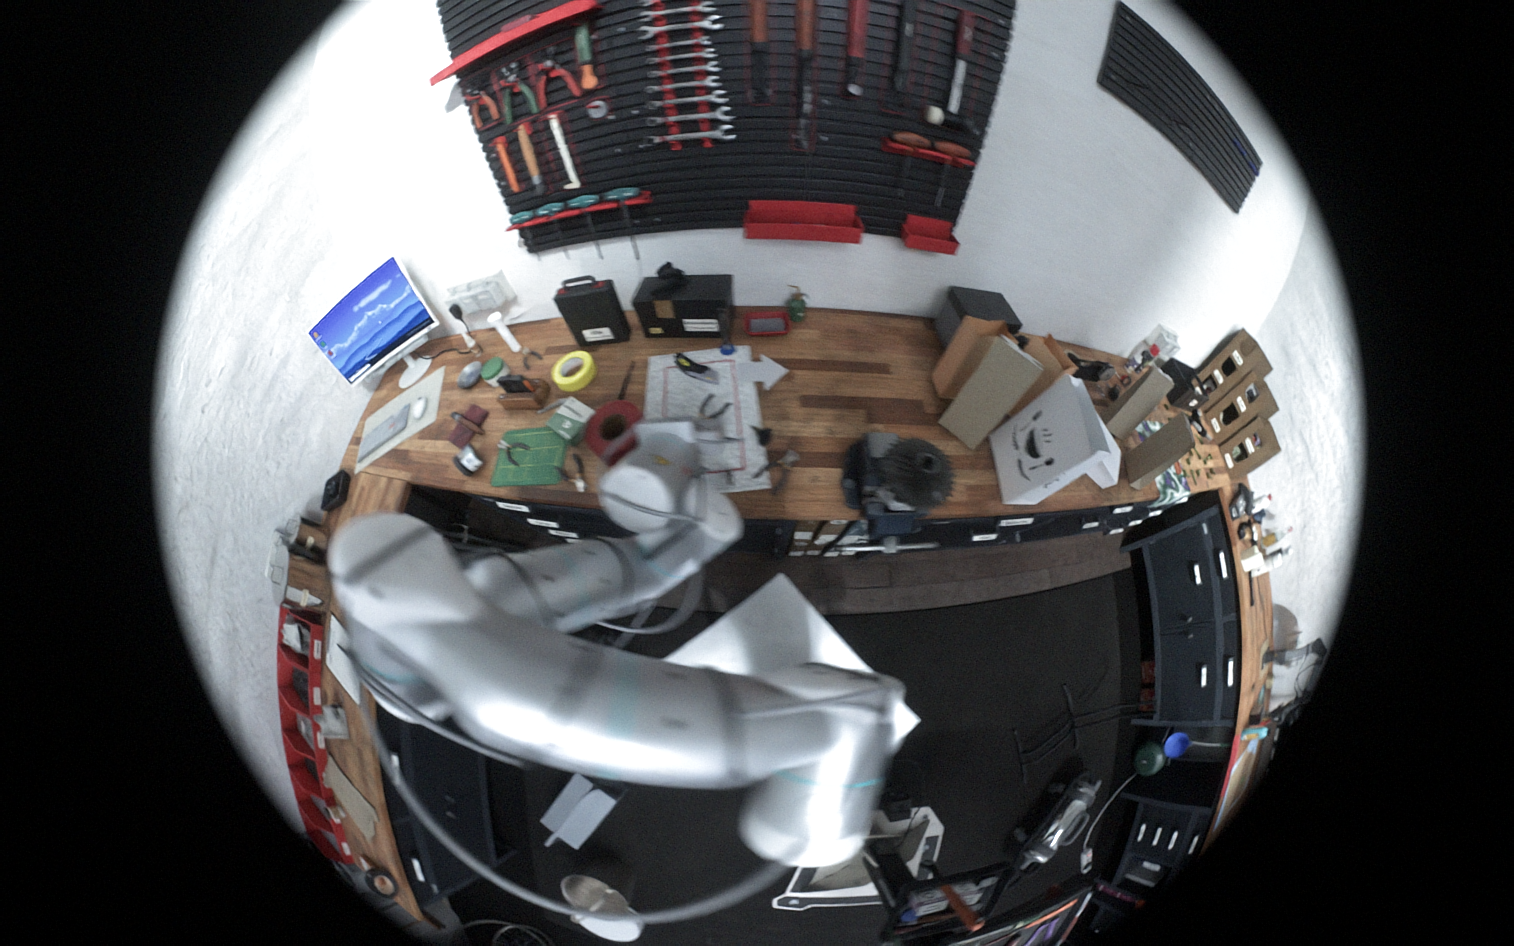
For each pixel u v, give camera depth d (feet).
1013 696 3.521
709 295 2.835
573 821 2.376
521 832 2.312
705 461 2.587
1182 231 1.432
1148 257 1.953
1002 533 3.497
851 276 3.150
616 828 2.688
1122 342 3.152
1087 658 3.557
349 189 1.321
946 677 3.844
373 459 2.639
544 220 2.252
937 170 1.977
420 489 4.021
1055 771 2.613
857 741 0.679
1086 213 1.904
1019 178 1.885
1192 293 1.969
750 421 2.753
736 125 1.839
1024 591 4.356
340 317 1.996
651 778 0.499
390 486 2.477
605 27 1.041
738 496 2.462
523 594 0.869
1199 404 2.586
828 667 1.011
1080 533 4.047
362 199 1.524
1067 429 1.794
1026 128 1.468
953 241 2.438
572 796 2.606
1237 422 2.011
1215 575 1.993
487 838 1.735
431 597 0.461
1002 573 4.546
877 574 4.700
